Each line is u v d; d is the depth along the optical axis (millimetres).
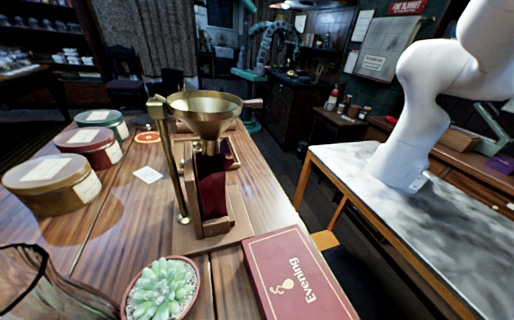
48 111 2721
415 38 1345
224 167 299
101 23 2664
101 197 431
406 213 487
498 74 359
